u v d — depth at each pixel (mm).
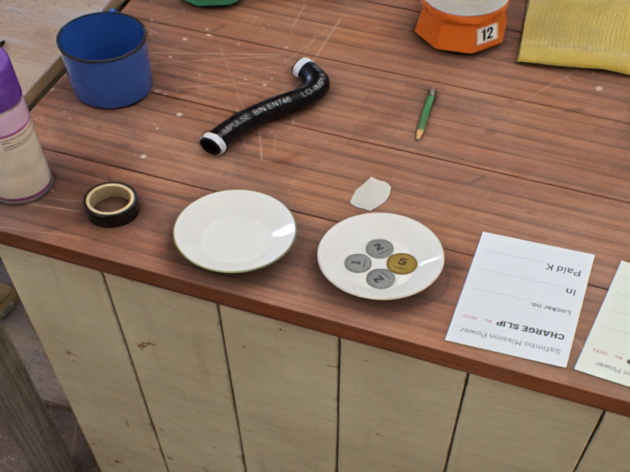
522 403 973
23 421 1539
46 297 1139
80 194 1018
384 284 928
